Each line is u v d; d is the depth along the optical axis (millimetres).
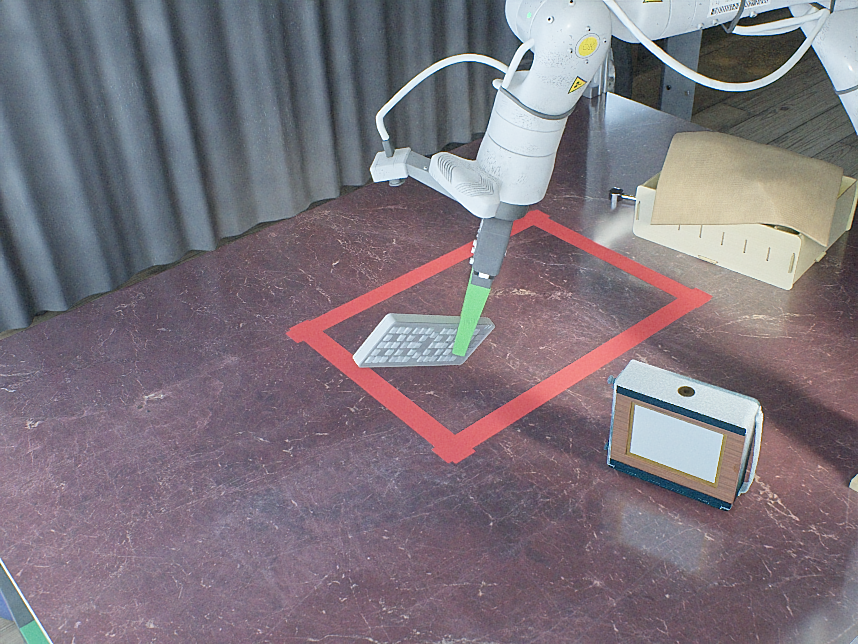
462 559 1193
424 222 1869
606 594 1142
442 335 1036
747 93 4283
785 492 1260
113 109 1597
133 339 1598
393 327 957
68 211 1614
